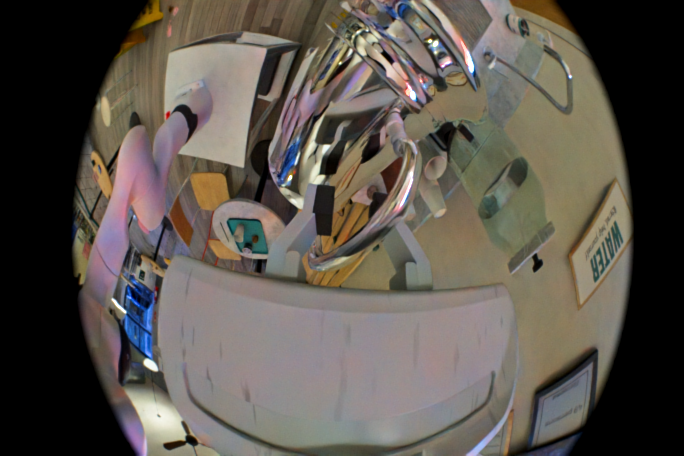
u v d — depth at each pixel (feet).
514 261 0.592
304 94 0.200
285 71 2.387
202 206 3.284
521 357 0.643
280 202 5.918
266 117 2.284
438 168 1.484
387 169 1.322
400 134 0.184
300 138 0.247
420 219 2.148
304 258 6.347
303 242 0.243
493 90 0.924
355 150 0.242
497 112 0.980
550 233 0.354
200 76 0.653
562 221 0.430
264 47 0.860
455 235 1.713
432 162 1.546
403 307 0.168
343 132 0.218
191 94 0.629
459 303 0.177
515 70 0.391
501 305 0.181
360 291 0.174
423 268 0.219
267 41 1.714
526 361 0.566
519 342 0.727
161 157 0.502
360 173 0.294
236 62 0.793
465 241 1.573
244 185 4.904
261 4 1.044
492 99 0.997
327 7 1.626
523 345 0.670
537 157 0.664
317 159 0.265
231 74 0.862
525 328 0.709
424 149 1.416
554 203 0.523
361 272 3.807
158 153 0.463
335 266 0.271
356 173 0.292
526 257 0.492
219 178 2.896
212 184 2.931
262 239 3.326
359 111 0.188
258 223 2.919
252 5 0.947
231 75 0.870
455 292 0.186
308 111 0.211
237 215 2.645
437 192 1.564
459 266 1.615
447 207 1.853
